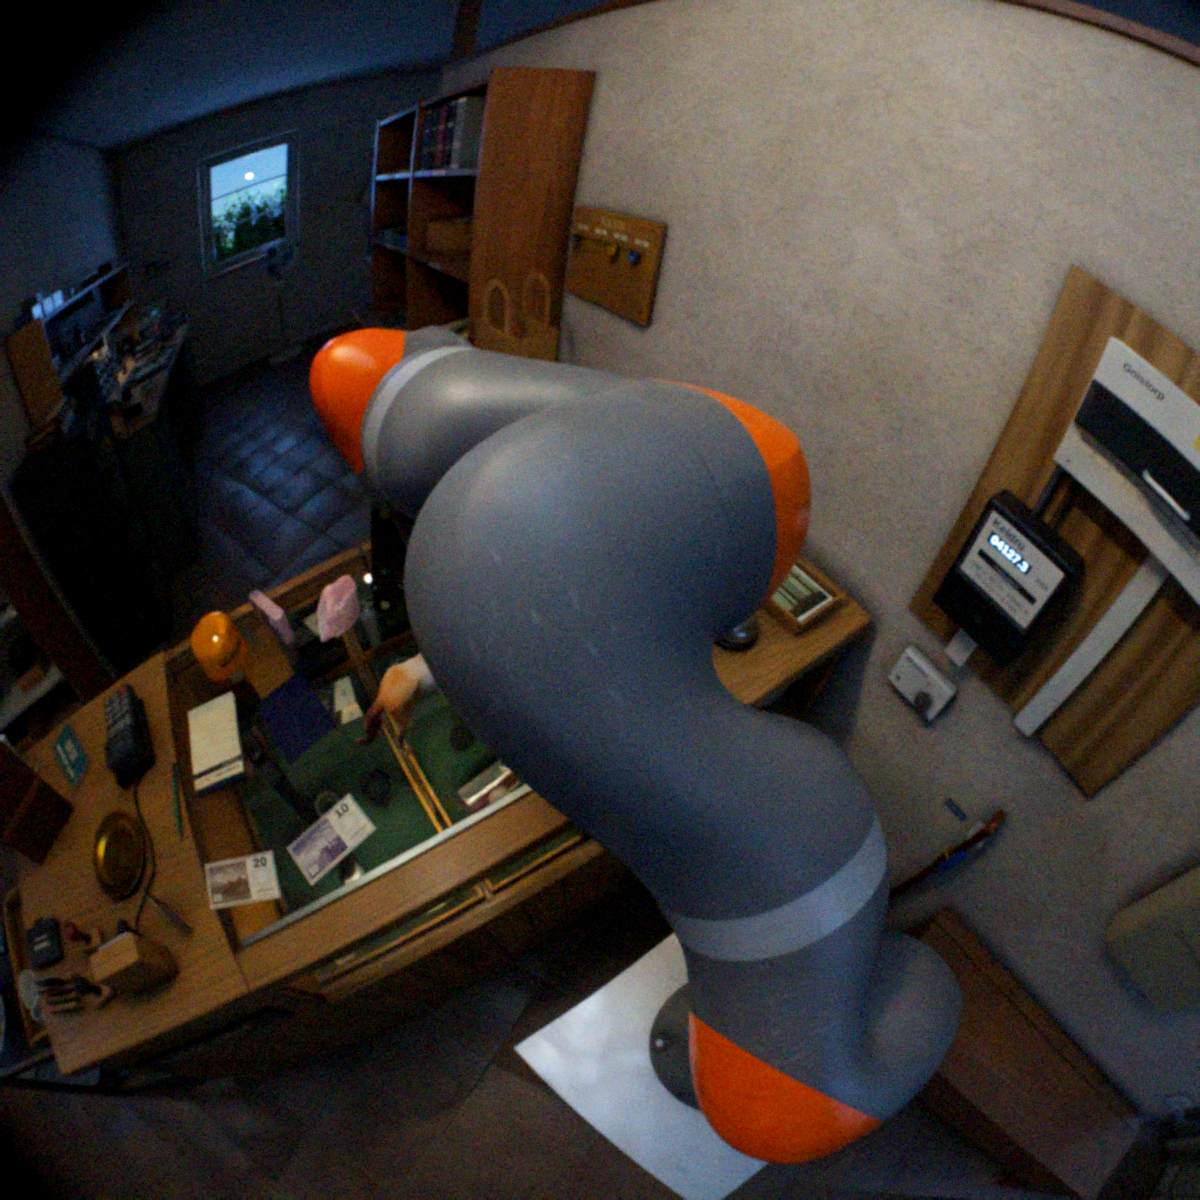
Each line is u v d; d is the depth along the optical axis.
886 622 1.014
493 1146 0.947
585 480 0.202
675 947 0.729
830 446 0.936
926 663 0.953
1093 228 0.378
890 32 0.349
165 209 1.590
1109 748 0.686
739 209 0.787
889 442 0.837
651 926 1.464
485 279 1.117
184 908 0.469
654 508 0.211
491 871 0.655
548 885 0.915
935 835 1.120
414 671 0.652
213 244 2.268
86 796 0.488
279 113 1.669
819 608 0.972
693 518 0.219
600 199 1.011
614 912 1.475
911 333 0.701
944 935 1.095
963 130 0.414
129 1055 0.317
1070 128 0.296
